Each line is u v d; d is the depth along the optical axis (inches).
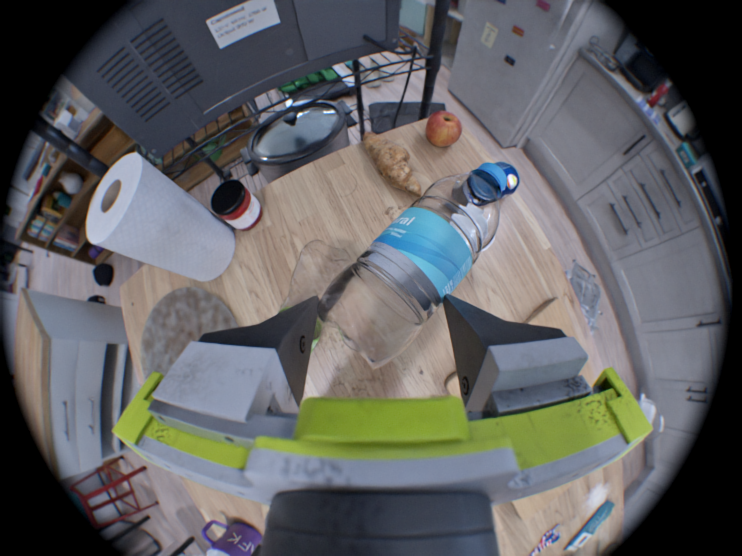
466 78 51.26
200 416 2.14
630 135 24.73
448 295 5.12
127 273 56.45
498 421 2.36
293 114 22.85
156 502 40.68
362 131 39.47
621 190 32.89
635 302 38.09
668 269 26.74
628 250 36.42
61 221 33.80
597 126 30.99
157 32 5.35
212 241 13.73
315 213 16.48
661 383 30.95
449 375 13.98
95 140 31.03
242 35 8.23
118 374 33.10
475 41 39.53
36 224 27.54
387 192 16.51
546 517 10.81
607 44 20.66
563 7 16.40
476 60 43.84
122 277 56.35
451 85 58.33
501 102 46.42
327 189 16.81
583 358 2.44
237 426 2.10
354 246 15.86
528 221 15.60
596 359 13.26
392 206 16.28
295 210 16.62
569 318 13.26
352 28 10.43
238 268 16.03
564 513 10.61
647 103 18.72
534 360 2.57
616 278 42.42
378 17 10.08
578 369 2.55
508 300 14.63
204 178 60.03
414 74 64.66
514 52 33.15
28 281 63.79
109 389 32.51
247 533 11.17
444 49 66.30
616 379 2.32
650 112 18.37
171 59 7.20
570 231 51.61
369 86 63.01
